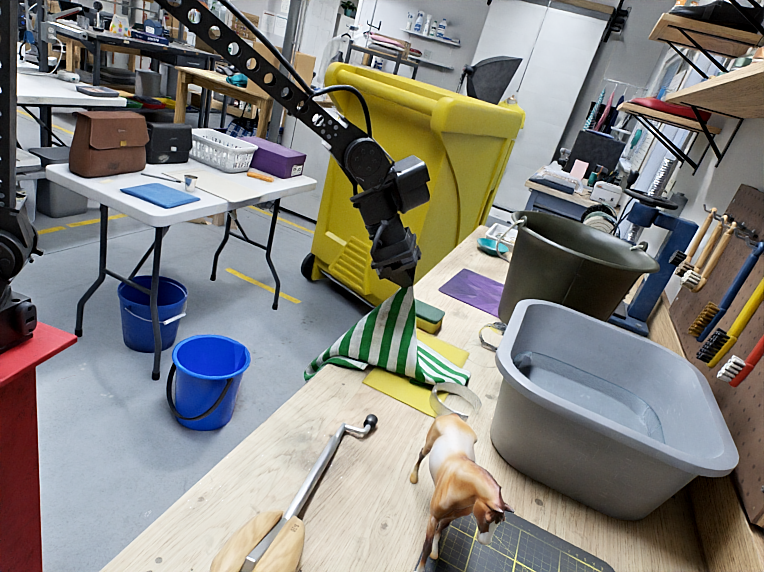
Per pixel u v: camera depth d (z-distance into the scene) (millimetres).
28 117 4813
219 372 1978
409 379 848
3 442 736
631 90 5982
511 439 704
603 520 671
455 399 835
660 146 2907
